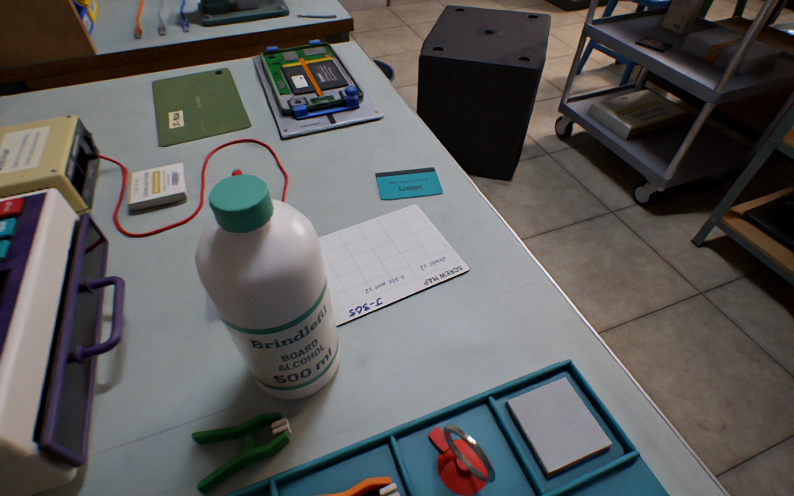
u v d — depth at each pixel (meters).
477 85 1.463
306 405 0.327
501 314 0.382
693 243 1.462
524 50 1.460
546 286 0.403
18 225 0.341
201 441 0.302
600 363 0.349
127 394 0.334
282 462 0.299
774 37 1.653
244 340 0.262
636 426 0.314
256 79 0.703
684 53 1.432
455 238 0.448
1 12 0.649
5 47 0.679
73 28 0.694
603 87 2.243
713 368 1.147
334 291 0.398
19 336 0.273
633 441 0.307
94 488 0.288
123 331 0.373
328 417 0.320
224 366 0.349
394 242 0.441
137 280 0.412
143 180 0.496
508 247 0.438
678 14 1.529
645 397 0.330
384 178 0.516
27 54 0.695
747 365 1.153
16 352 0.266
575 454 0.292
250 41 0.803
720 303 1.293
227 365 0.350
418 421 0.308
